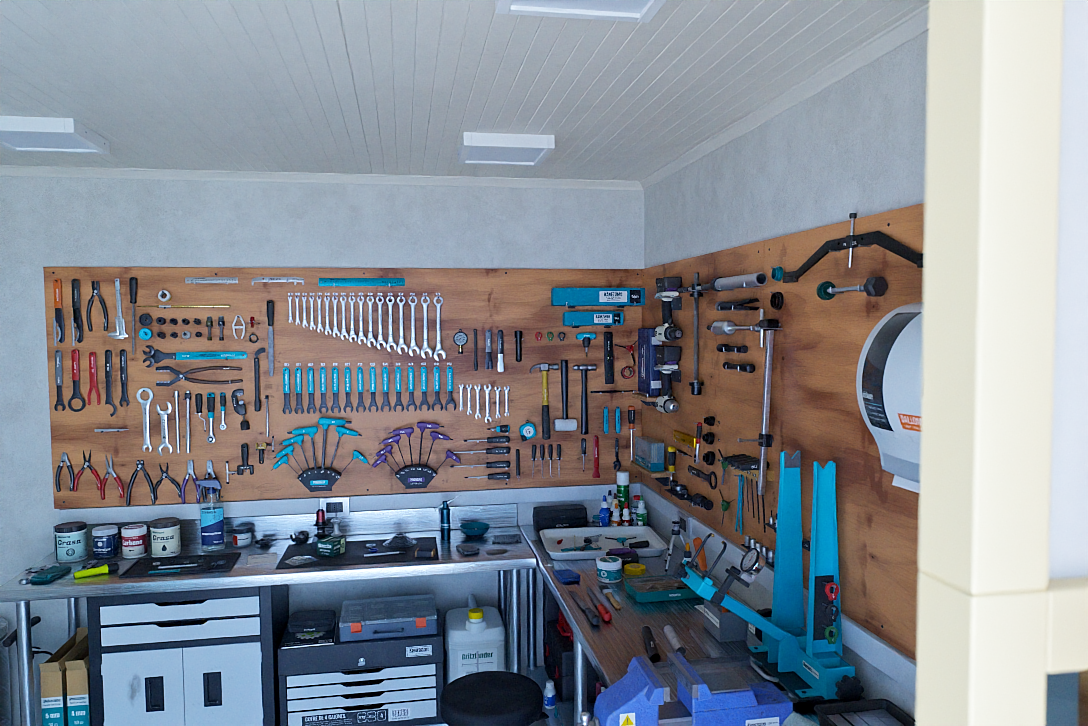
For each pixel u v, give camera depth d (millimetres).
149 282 3170
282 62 1886
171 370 3183
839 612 1879
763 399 2252
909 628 1689
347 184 3303
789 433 2200
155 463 3210
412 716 2998
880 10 1602
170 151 2828
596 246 3507
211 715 2863
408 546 3165
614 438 3550
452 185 3374
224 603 2850
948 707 427
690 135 2658
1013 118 396
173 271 3184
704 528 2809
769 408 2246
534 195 3445
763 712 1570
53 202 3108
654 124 2503
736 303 2455
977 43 396
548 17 1623
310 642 2942
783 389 2230
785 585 2042
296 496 3317
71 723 2809
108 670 2792
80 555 3016
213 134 2584
